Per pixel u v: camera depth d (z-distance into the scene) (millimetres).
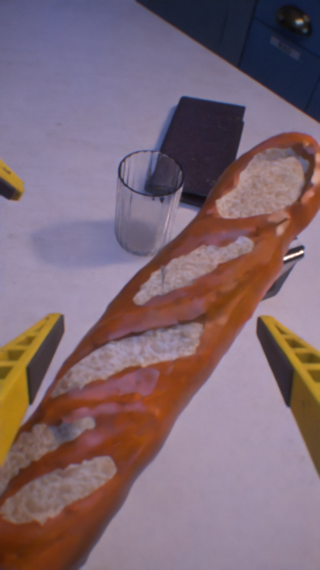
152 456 136
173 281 152
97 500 126
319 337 494
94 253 516
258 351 475
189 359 140
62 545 123
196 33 1255
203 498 390
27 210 537
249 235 156
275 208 165
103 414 132
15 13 764
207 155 595
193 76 733
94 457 129
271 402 446
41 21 761
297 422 114
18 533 122
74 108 650
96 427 132
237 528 381
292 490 403
